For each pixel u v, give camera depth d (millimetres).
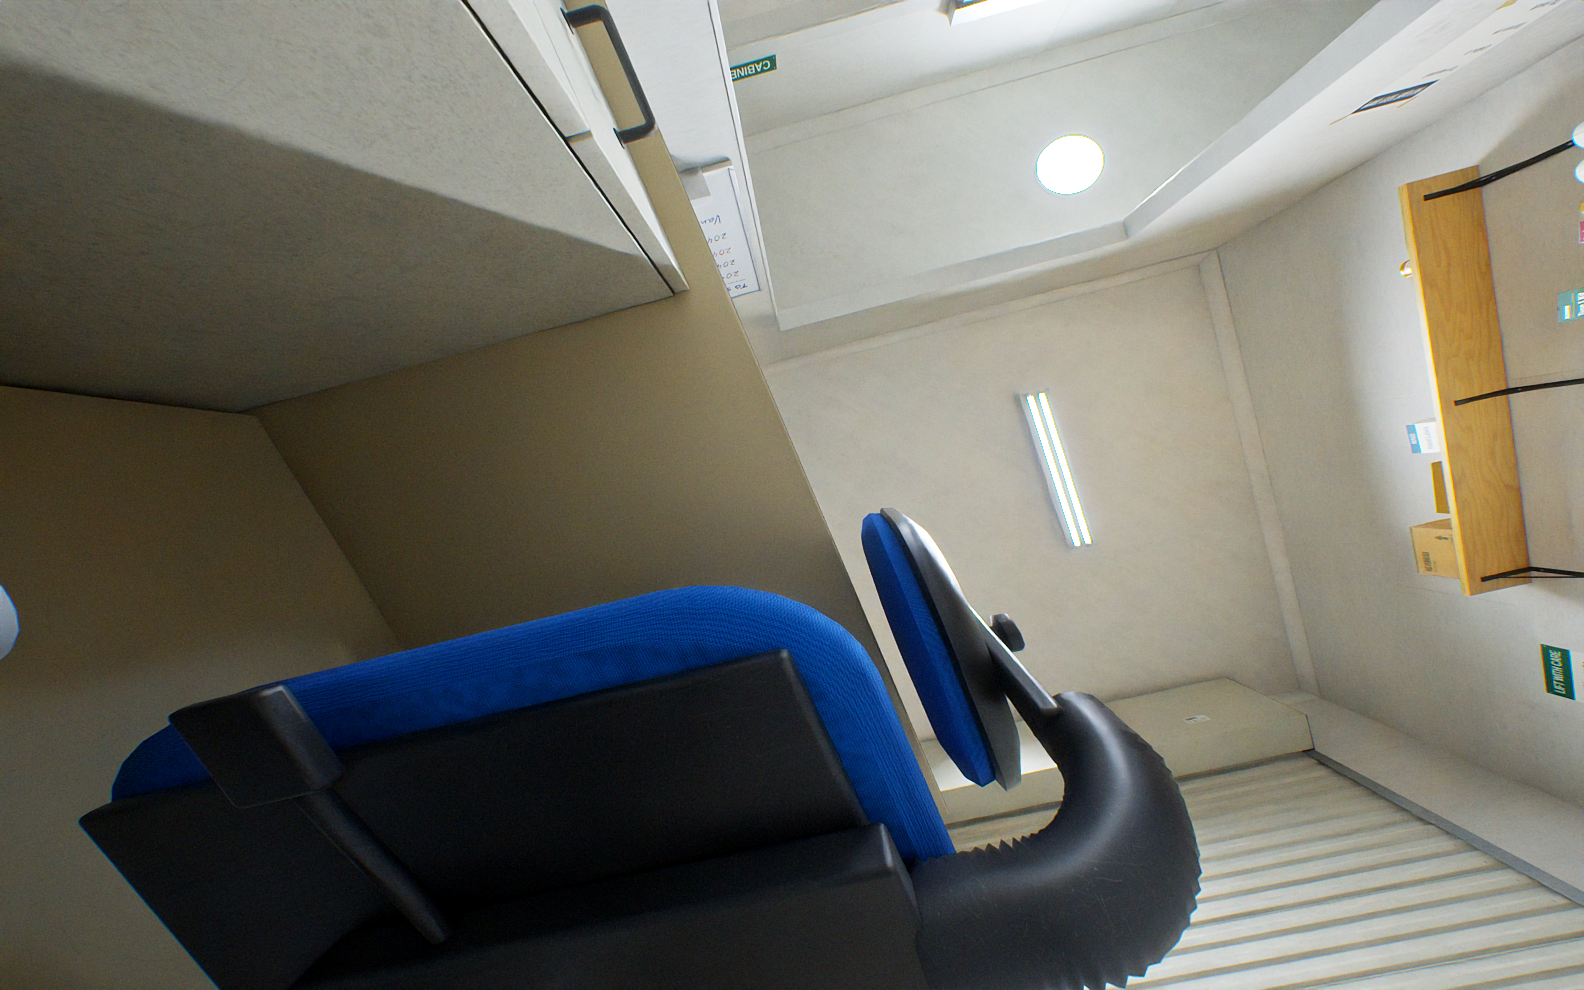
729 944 169
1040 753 2217
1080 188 2015
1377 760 2017
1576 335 1250
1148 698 2430
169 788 198
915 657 347
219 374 386
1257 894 1586
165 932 294
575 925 173
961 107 1991
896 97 1946
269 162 216
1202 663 2489
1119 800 203
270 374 406
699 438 471
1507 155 1239
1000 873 182
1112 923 160
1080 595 2416
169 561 364
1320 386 1879
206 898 197
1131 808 197
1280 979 1344
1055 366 2196
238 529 415
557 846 192
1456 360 1387
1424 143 1366
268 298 308
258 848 192
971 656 331
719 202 904
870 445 2268
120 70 168
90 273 254
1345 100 1103
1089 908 165
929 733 2572
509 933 177
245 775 151
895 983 173
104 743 301
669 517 487
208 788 188
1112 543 2362
